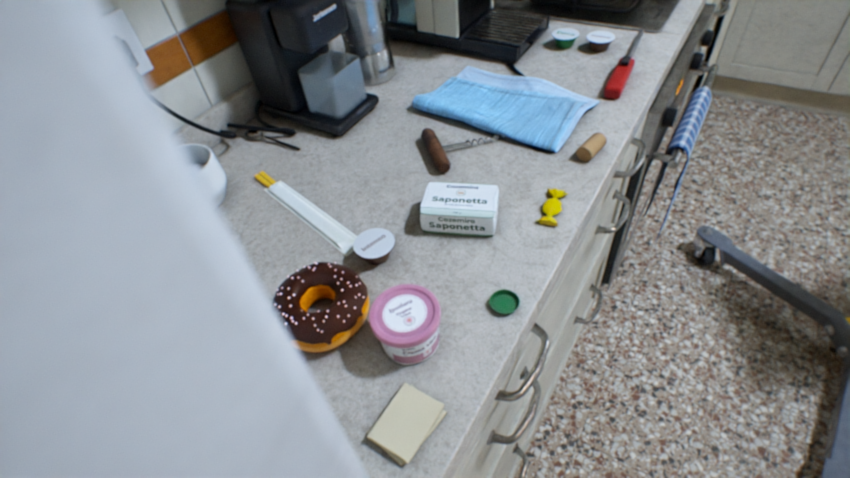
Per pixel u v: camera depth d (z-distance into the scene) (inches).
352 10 29.94
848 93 78.75
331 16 26.58
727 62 84.90
